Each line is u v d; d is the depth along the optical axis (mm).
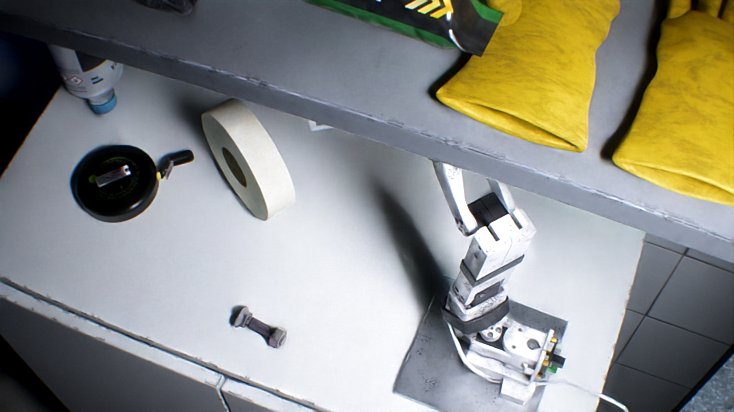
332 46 705
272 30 712
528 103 651
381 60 699
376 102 680
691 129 646
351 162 1132
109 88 1095
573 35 684
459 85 666
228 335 1027
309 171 1125
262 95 702
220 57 699
